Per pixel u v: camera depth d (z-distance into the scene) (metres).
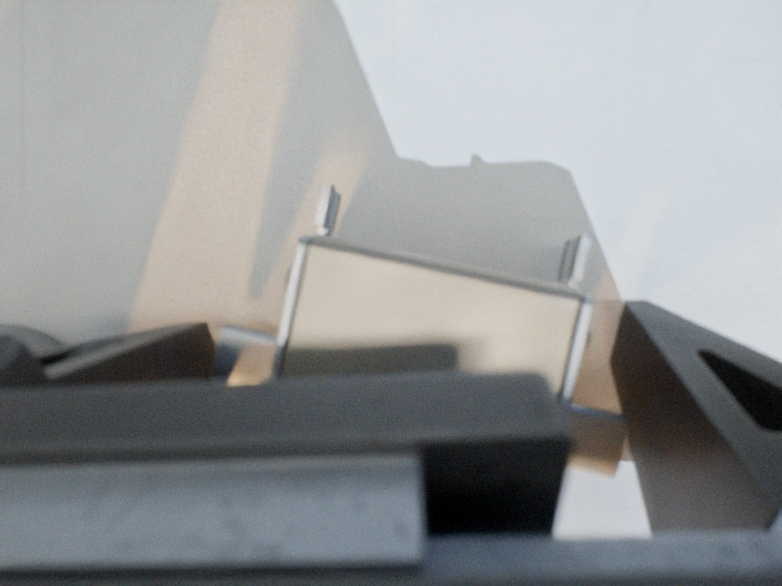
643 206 0.104
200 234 0.112
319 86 0.110
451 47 0.107
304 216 0.110
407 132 0.108
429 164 0.108
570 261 0.093
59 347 0.077
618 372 0.097
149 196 0.113
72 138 0.115
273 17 0.110
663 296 0.104
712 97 0.103
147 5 0.113
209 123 0.112
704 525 0.069
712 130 0.103
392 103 0.108
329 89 0.109
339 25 0.109
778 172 0.101
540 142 0.106
